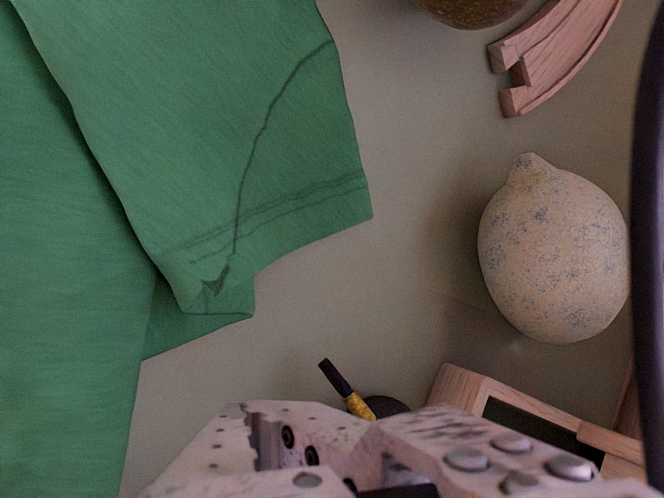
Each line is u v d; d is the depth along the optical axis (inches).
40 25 6.58
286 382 9.98
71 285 7.27
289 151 9.49
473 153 11.97
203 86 8.03
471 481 2.95
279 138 9.31
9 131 6.73
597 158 14.38
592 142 14.21
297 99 9.48
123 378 7.90
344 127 10.06
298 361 10.08
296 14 9.34
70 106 7.24
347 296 10.53
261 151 9.02
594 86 14.05
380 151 10.64
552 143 13.35
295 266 9.87
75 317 7.35
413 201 11.19
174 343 8.74
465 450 3.20
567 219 10.08
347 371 10.68
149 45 7.48
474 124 11.91
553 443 13.92
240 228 8.59
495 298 11.39
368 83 10.36
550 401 14.22
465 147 11.83
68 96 6.99
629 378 16.22
